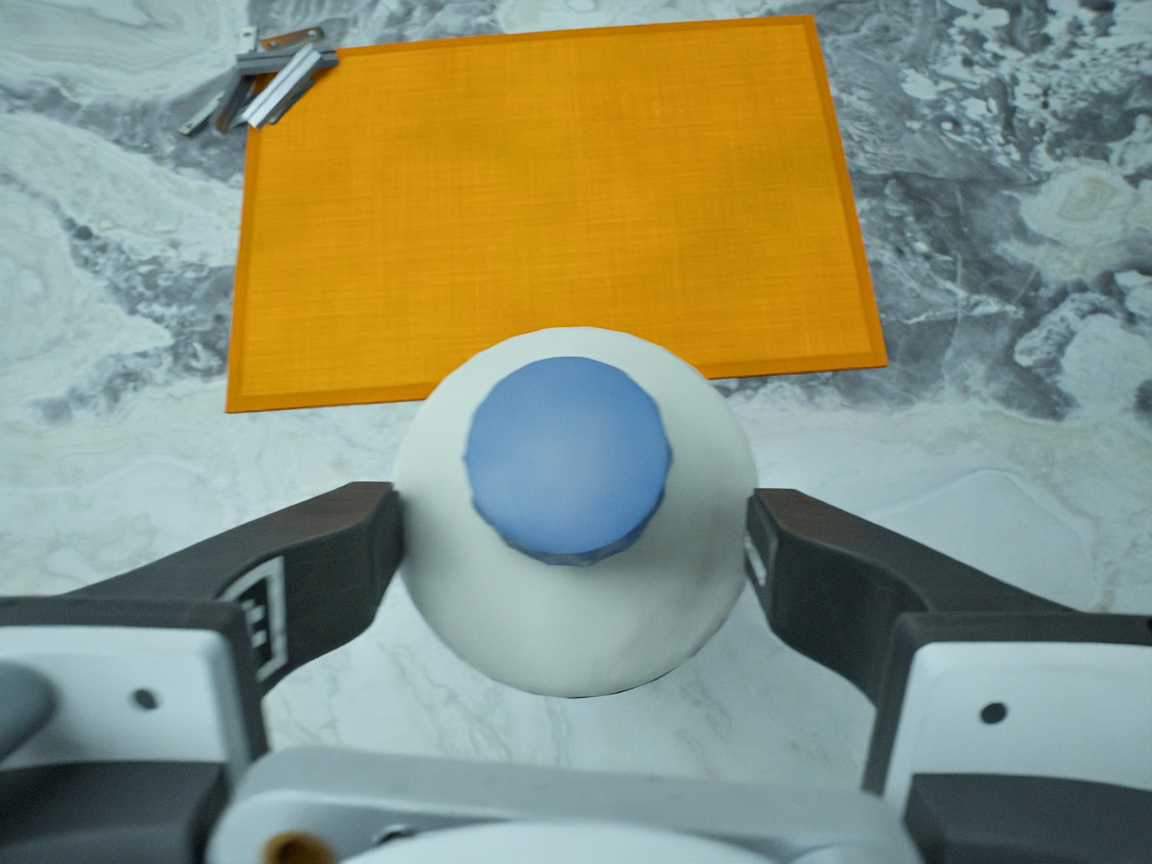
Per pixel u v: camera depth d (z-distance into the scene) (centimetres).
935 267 40.9
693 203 42.0
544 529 11.2
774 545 12.7
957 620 7.7
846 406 38.7
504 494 11.4
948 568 11.0
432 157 43.4
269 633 11.4
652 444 11.6
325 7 47.5
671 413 14.6
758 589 13.6
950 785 7.2
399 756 5.7
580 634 13.7
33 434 39.5
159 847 6.7
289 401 39.2
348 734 34.7
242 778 7.7
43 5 47.8
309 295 41.0
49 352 40.9
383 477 38.3
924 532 36.7
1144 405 38.2
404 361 39.7
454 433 14.8
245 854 5.4
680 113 43.8
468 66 45.2
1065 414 38.2
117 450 39.1
